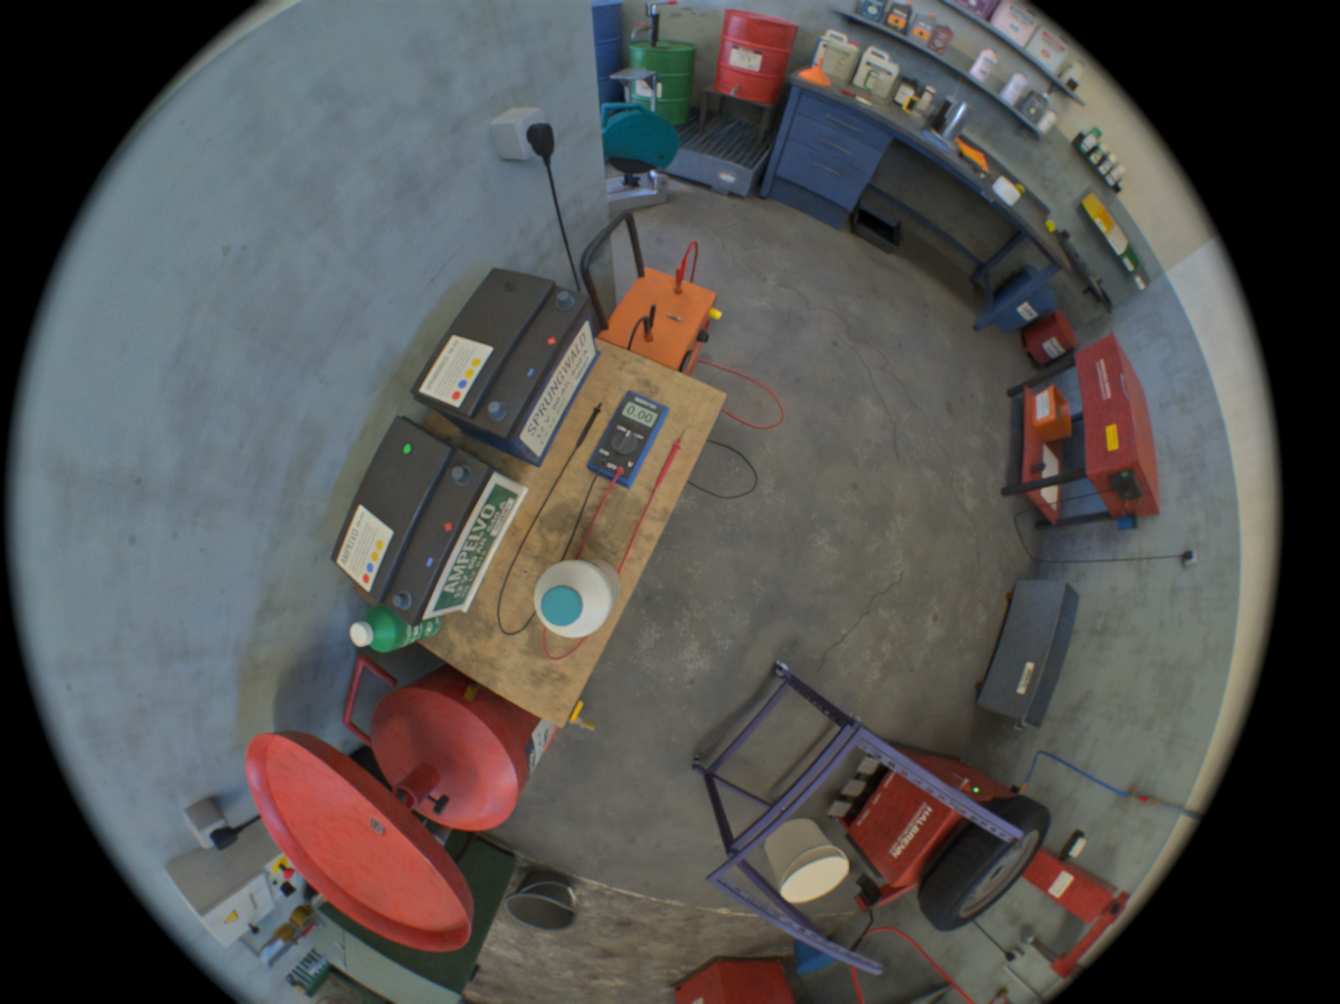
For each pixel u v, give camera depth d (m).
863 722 1.293
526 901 1.048
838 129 0.954
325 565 0.484
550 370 0.479
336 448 0.429
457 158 0.320
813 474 1.430
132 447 0.098
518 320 0.440
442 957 0.417
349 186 0.215
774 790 1.255
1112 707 0.494
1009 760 0.971
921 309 1.568
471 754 0.556
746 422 1.454
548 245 0.670
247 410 0.249
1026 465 1.270
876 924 0.879
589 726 1.123
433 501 0.427
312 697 0.500
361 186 0.229
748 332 1.510
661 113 1.337
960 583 1.371
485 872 0.934
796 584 1.374
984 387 1.514
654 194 1.537
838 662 1.332
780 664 1.262
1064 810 0.441
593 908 1.142
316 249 0.234
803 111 0.944
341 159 0.177
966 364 1.530
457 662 0.565
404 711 0.568
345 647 0.596
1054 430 1.173
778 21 0.571
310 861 0.246
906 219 1.605
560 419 0.606
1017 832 0.297
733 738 1.292
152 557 0.142
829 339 1.516
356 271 0.310
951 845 0.586
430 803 0.533
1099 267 0.645
